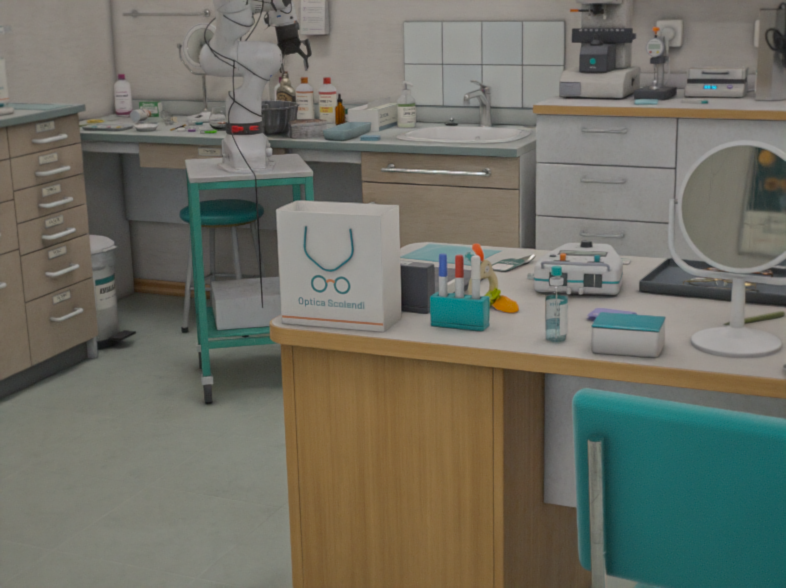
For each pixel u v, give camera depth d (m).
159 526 3.084
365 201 4.203
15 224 3.948
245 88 3.843
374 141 4.153
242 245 5.063
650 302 2.225
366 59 4.646
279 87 4.570
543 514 2.322
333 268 2.087
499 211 4.022
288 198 4.878
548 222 3.958
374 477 2.167
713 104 3.752
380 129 4.405
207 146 4.392
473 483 2.093
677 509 1.442
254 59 3.818
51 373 4.250
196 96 4.974
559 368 1.942
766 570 1.413
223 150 3.940
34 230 4.035
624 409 1.430
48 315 4.135
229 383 4.125
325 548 2.246
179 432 3.702
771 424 1.352
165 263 5.234
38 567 2.888
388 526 2.181
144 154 4.505
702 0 4.123
